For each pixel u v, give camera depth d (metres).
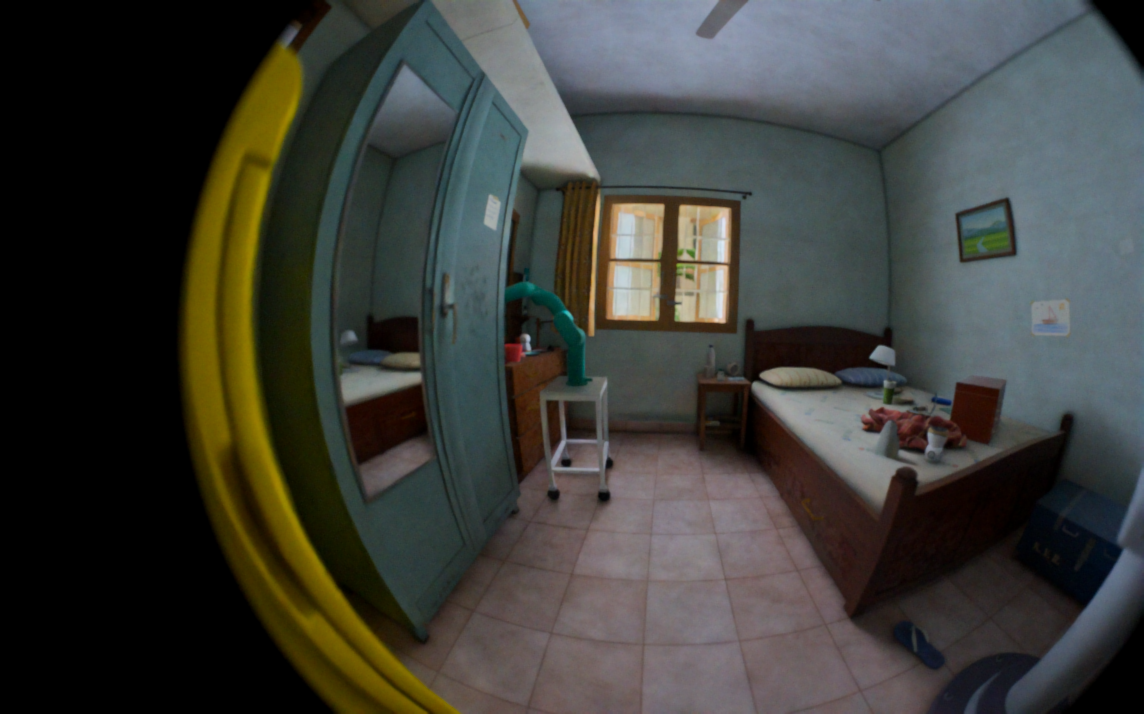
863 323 2.675
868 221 2.598
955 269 1.800
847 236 2.591
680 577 0.965
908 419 1.202
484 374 1.032
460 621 0.506
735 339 2.577
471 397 0.935
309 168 0.217
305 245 0.245
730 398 2.616
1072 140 0.526
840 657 0.530
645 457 2.074
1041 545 0.529
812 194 2.528
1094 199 0.525
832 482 1.028
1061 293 0.893
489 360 1.071
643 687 0.463
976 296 1.607
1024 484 0.761
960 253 1.707
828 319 2.638
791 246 2.552
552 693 0.375
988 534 0.767
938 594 0.665
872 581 0.670
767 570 1.002
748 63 1.633
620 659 0.557
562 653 0.533
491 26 0.544
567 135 1.518
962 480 0.680
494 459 1.060
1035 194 0.953
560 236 2.312
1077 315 0.787
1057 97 0.476
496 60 0.748
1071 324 0.833
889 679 0.388
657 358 2.532
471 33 0.535
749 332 2.507
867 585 0.670
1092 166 0.459
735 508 1.480
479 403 0.987
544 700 0.342
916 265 2.261
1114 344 0.530
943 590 0.675
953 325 1.852
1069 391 0.829
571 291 2.298
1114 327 0.528
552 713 0.306
